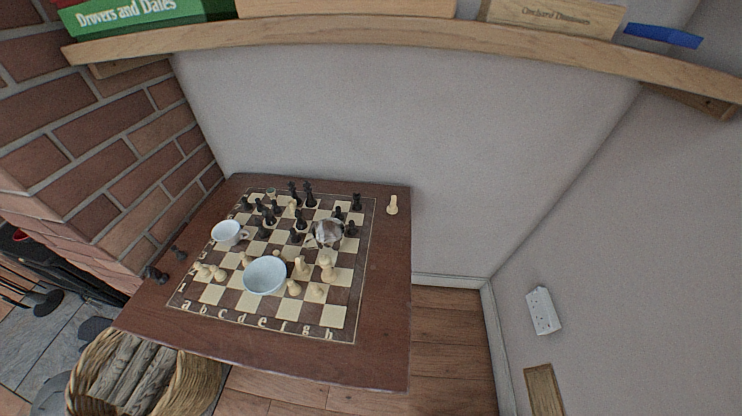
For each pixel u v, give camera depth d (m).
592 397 0.455
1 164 0.245
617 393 0.399
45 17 0.262
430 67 0.479
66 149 0.335
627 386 0.383
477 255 0.991
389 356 0.379
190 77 0.544
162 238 0.567
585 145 0.552
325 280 0.477
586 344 0.510
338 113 0.589
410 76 0.500
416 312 1.117
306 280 0.484
